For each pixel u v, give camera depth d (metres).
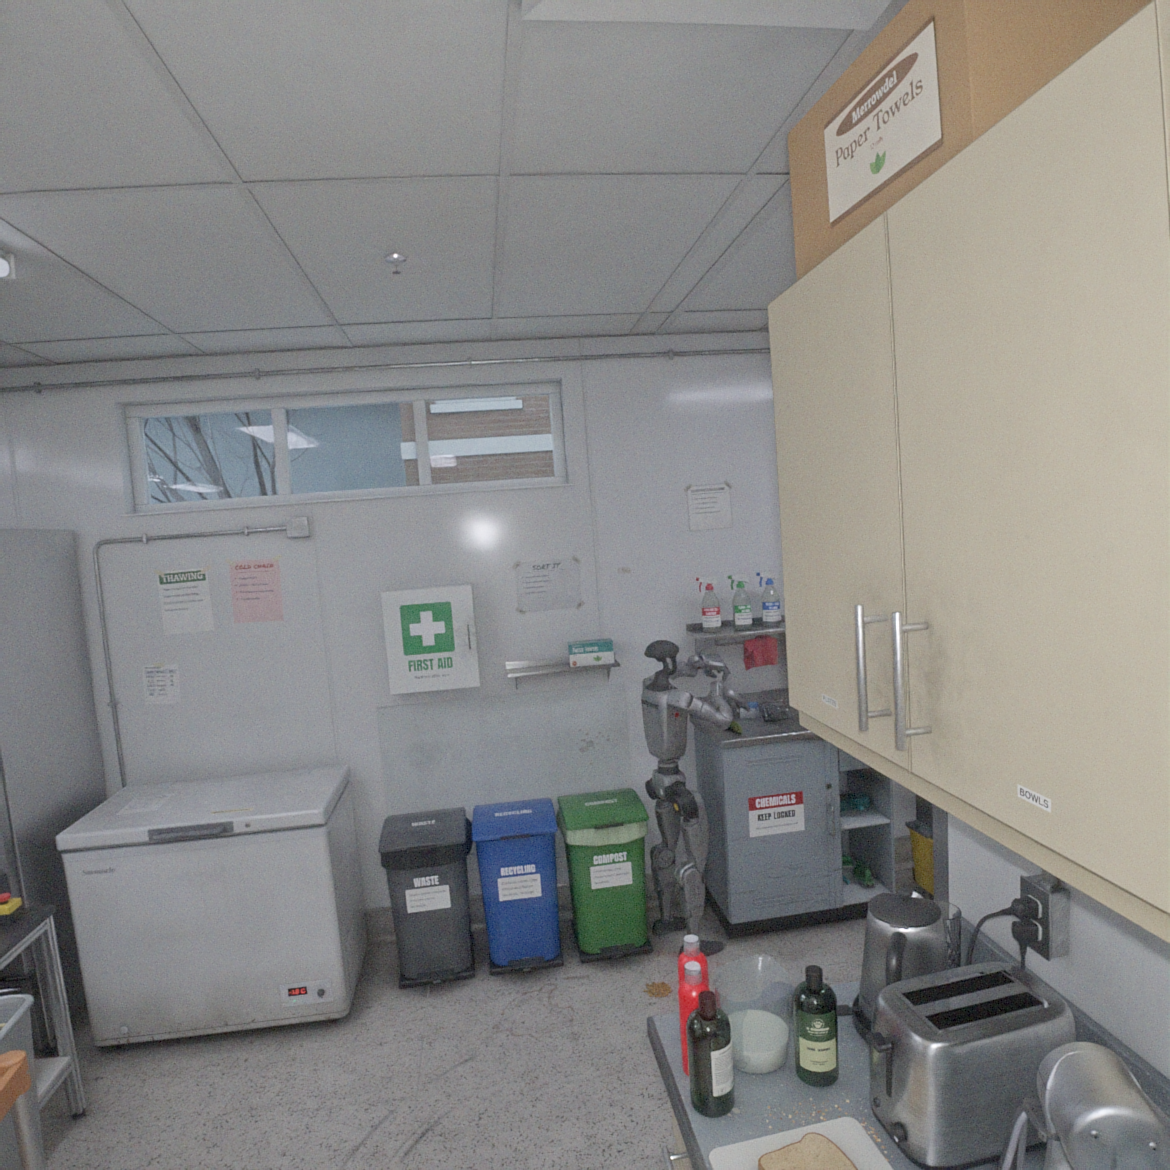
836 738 1.230
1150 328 0.570
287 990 2.787
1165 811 0.592
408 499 3.347
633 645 3.531
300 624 3.320
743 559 3.575
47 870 2.728
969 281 0.779
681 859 3.636
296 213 1.908
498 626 3.440
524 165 1.753
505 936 3.113
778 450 1.324
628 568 3.503
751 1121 1.111
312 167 1.677
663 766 3.174
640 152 1.730
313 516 3.294
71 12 1.109
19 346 2.813
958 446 0.824
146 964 2.712
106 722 3.234
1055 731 0.711
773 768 3.170
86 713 3.113
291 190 1.780
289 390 3.246
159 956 2.717
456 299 2.728
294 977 2.790
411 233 2.100
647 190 1.933
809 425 1.192
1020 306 0.709
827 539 1.164
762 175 1.878
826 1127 1.073
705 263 2.529
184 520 3.223
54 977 2.354
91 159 1.545
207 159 1.597
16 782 2.598
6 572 2.647
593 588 3.487
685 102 1.528
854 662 1.109
